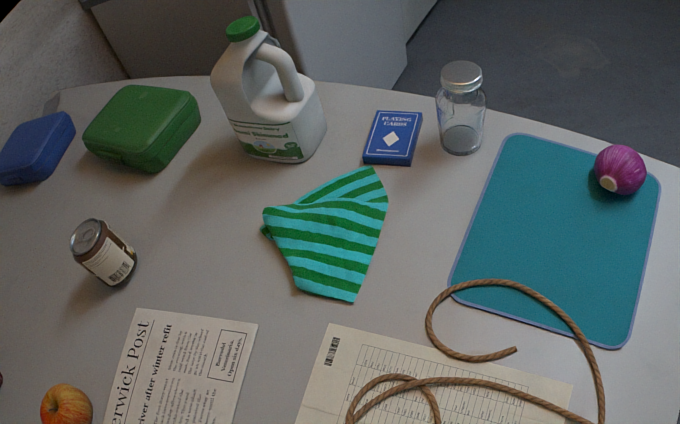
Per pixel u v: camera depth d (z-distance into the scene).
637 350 0.649
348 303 0.653
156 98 0.642
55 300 0.653
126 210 0.681
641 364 0.645
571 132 0.711
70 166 0.704
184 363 0.631
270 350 0.641
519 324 0.652
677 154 1.560
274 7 0.800
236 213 0.678
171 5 0.748
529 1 1.709
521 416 0.631
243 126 0.611
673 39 1.691
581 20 1.690
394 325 0.649
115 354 0.637
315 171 0.691
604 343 0.645
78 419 0.580
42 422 0.557
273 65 0.524
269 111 0.584
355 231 0.660
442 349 0.637
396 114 0.691
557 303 0.653
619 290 0.659
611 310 0.653
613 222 0.677
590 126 1.570
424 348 0.644
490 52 1.633
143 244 0.669
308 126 0.641
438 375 0.638
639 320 0.656
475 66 0.564
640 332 0.653
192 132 0.703
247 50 0.488
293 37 0.896
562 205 0.680
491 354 0.637
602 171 0.648
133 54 0.919
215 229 0.673
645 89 1.617
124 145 0.626
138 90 0.649
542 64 1.625
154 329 0.639
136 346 0.635
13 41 0.492
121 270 0.622
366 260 0.657
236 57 0.493
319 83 0.726
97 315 0.648
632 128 1.575
